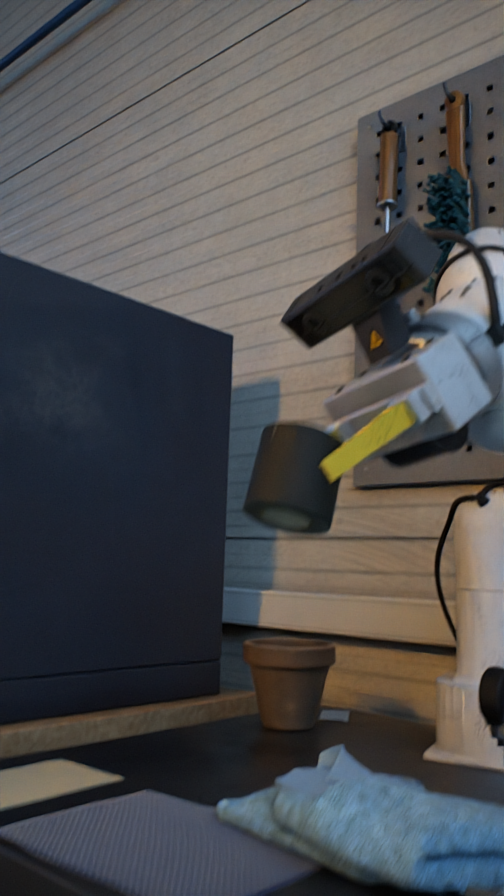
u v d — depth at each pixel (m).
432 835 0.447
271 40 1.475
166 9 1.724
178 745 0.810
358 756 0.789
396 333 0.482
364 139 1.260
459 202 1.044
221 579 1.161
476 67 1.135
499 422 0.524
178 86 1.653
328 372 1.266
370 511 1.172
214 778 0.689
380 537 1.161
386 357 0.481
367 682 1.134
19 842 0.511
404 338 0.485
